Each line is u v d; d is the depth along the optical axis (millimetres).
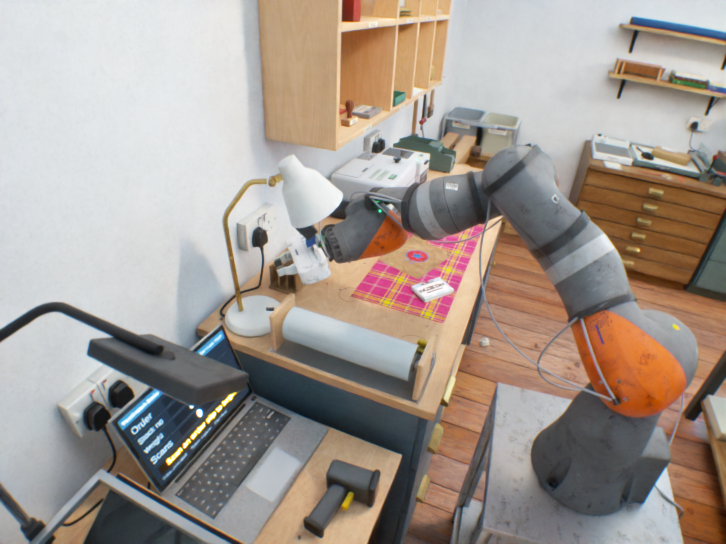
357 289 1277
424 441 1043
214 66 947
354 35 1373
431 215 951
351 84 1461
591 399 872
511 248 3328
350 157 1809
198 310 1122
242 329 1082
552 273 822
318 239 1153
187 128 923
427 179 2022
